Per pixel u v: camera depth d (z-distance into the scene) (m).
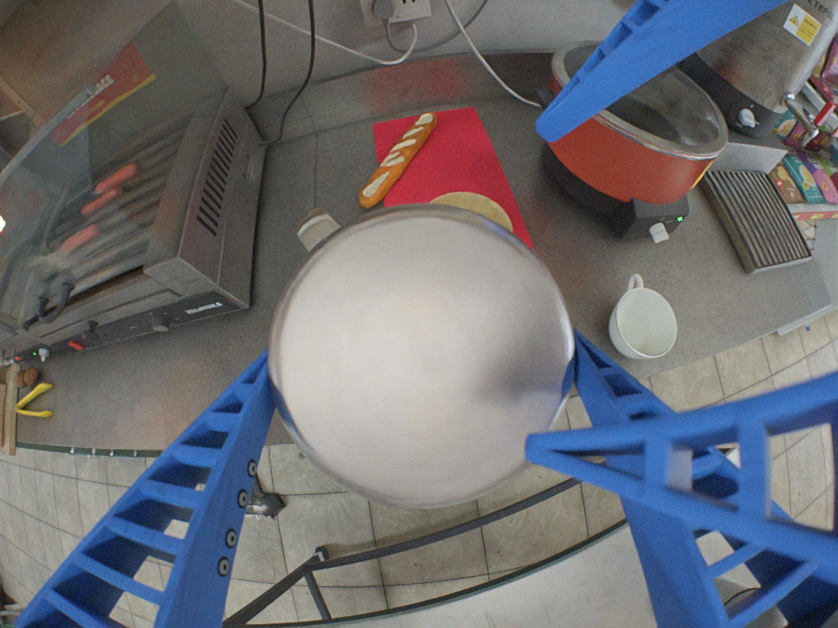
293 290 0.082
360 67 0.511
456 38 0.476
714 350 0.385
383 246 0.083
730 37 0.268
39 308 0.297
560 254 0.461
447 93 0.567
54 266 0.259
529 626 0.412
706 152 0.281
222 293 0.411
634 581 0.411
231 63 0.433
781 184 0.489
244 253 0.474
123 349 0.496
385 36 0.458
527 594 0.436
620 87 0.070
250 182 0.513
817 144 0.517
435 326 0.083
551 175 0.510
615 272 0.443
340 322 0.082
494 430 0.084
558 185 0.502
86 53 0.278
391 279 0.083
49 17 0.171
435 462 0.083
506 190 0.501
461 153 0.537
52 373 0.507
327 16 0.401
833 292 0.707
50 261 0.249
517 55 0.490
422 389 0.083
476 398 0.084
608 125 0.310
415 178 0.527
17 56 0.182
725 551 0.388
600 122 0.316
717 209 0.452
